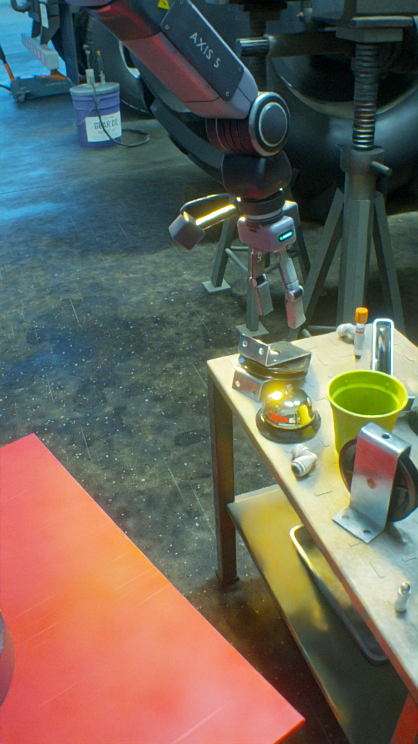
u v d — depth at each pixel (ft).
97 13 1.460
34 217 9.661
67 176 11.356
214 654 1.979
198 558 4.175
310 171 8.248
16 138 14.188
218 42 1.633
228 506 3.584
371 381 2.543
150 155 12.202
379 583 2.019
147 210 9.623
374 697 2.582
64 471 2.731
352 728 2.472
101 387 5.843
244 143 1.851
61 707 1.834
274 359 2.871
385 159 8.461
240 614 3.795
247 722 1.779
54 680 1.913
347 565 2.089
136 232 8.905
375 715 2.512
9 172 11.853
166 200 9.958
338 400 2.538
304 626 2.909
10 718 1.801
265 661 3.517
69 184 10.945
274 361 2.849
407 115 8.440
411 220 8.903
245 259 7.992
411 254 7.947
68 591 2.206
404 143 8.465
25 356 6.343
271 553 3.288
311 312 5.367
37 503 2.575
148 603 2.155
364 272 4.583
